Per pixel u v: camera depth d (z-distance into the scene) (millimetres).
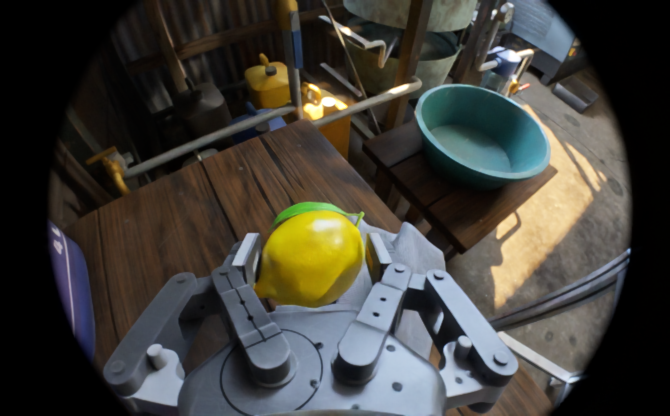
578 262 1169
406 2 1076
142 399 65
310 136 376
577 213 1337
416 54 843
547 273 1138
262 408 64
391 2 1097
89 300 227
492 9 771
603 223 1303
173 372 76
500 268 1152
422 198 592
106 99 1058
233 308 90
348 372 72
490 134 711
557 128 1764
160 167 1175
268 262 147
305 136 376
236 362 76
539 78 2185
